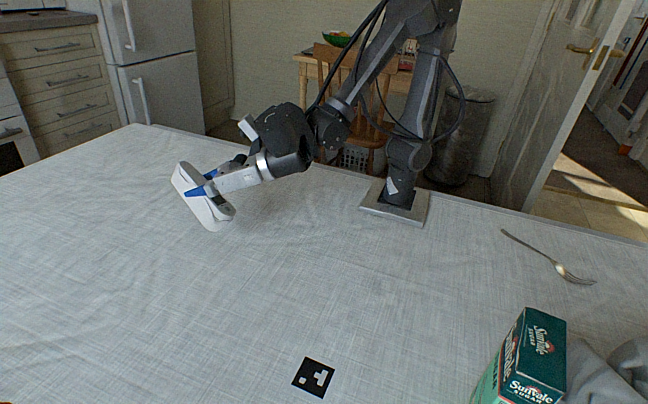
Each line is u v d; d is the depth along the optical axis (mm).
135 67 1891
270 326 532
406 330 544
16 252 620
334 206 816
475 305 597
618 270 701
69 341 487
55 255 621
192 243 674
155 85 2050
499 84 2288
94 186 810
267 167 579
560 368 309
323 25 2502
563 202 2379
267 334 520
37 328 500
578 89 1293
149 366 466
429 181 2471
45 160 892
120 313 531
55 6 1703
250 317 543
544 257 718
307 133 566
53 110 1673
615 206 2386
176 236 687
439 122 2298
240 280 604
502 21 2118
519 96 2271
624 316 602
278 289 594
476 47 2232
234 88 3022
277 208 792
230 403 435
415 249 708
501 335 550
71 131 1774
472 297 612
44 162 883
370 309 573
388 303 587
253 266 635
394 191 793
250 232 714
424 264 673
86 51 1738
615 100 3757
